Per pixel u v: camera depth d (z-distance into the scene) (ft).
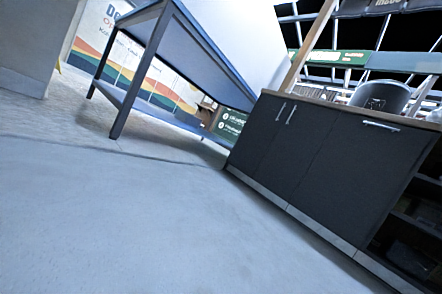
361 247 2.844
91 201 1.386
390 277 2.676
